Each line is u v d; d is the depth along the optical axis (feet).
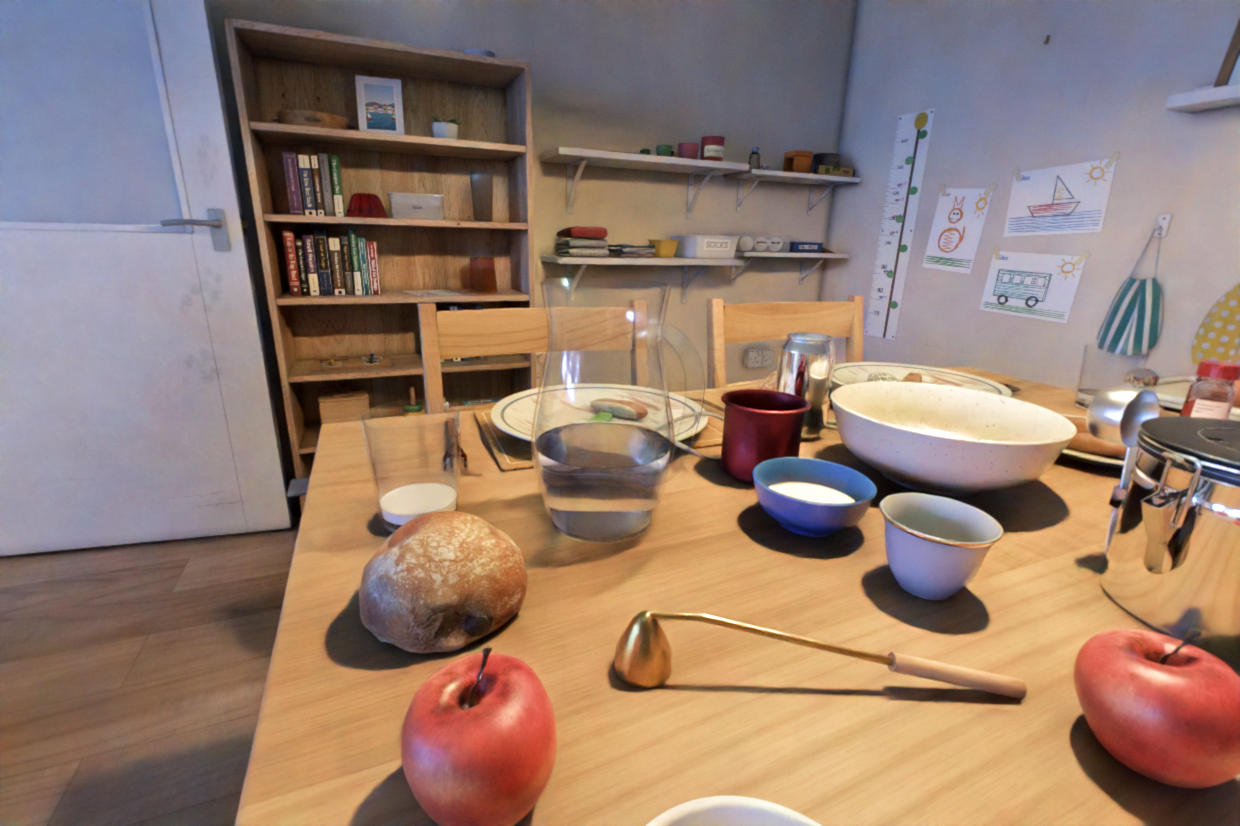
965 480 1.635
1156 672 0.821
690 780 0.833
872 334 8.335
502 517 1.602
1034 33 6.011
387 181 6.267
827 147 8.497
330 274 5.780
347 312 6.482
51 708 3.933
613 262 6.788
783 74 7.879
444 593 1.047
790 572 1.369
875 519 1.646
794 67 7.915
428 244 6.614
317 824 0.758
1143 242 5.338
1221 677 0.808
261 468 6.074
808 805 0.800
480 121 6.461
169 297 5.398
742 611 1.219
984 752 0.892
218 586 5.328
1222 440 1.181
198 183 5.196
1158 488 1.146
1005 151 6.392
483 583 1.081
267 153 5.776
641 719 0.937
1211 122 4.839
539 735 0.729
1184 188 5.037
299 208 5.527
